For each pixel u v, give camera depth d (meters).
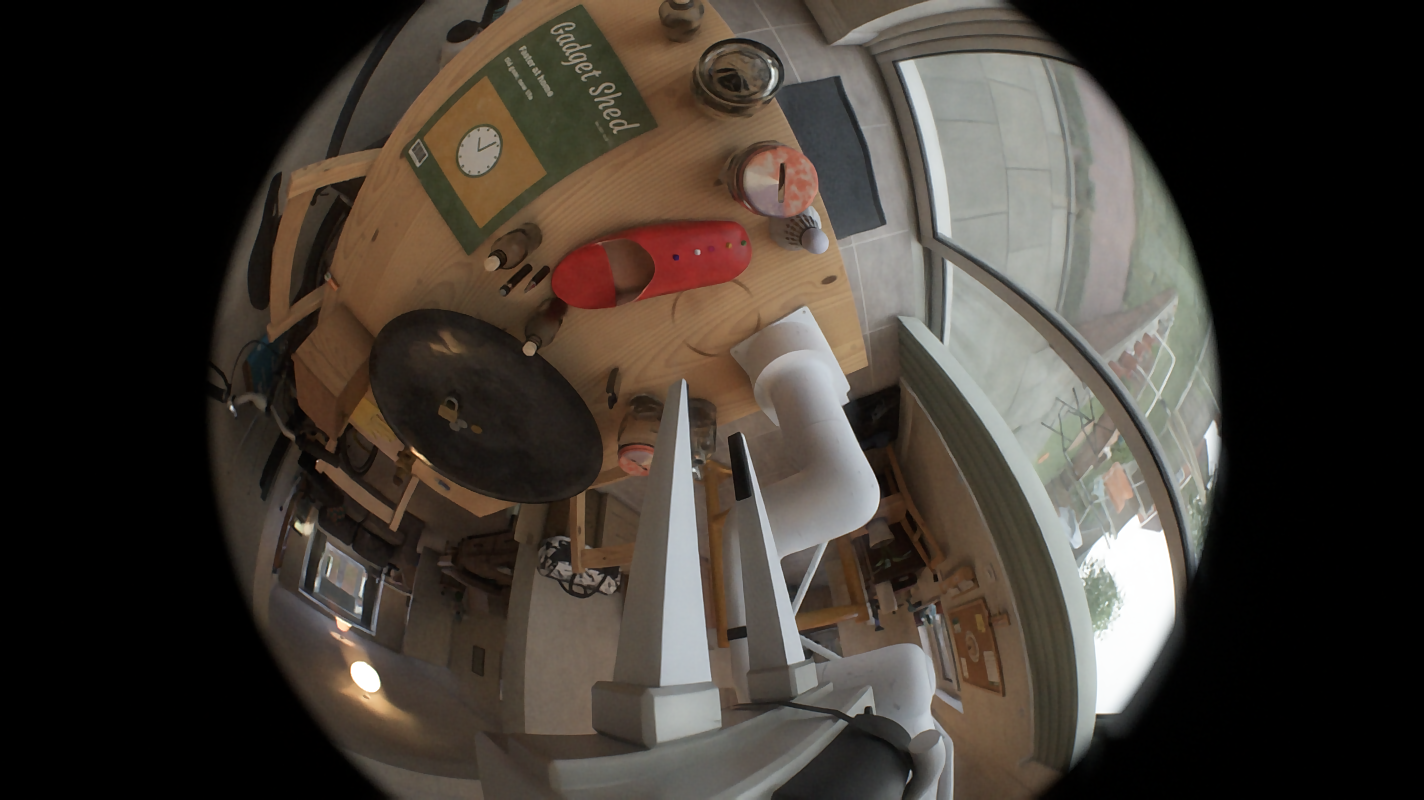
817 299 0.406
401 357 0.328
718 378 0.498
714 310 0.412
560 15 0.097
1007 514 0.682
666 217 0.316
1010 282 0.595
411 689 1.559
